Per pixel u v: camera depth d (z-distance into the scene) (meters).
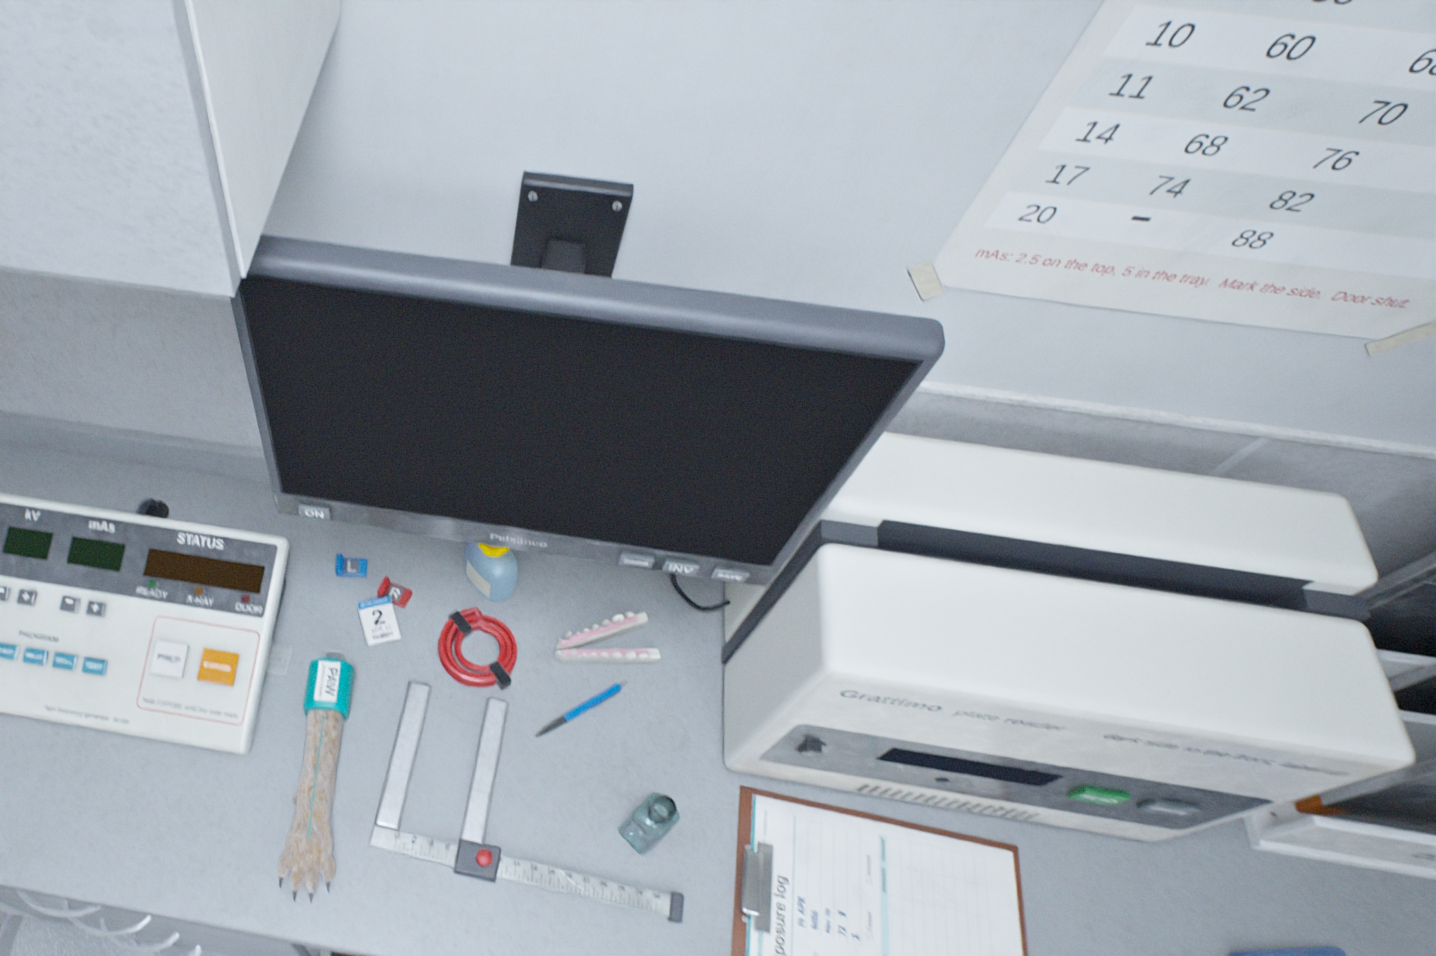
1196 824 0.961
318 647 1.174
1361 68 0.623
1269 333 0.821
